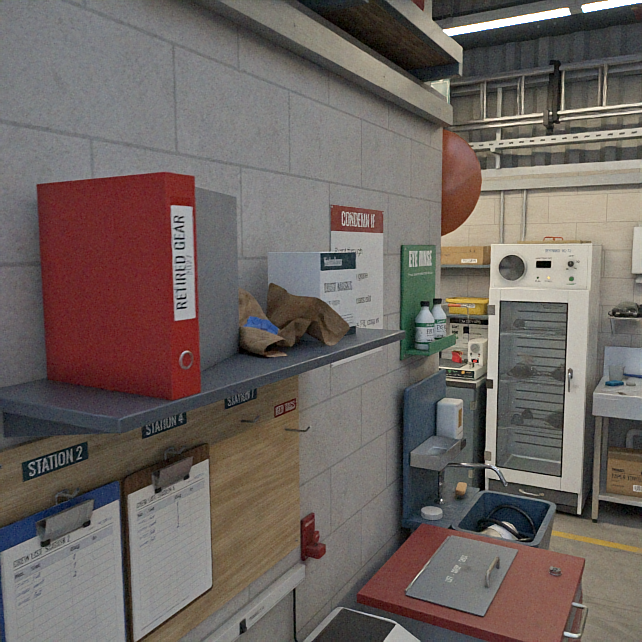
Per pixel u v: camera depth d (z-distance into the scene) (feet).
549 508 7.720
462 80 15.814
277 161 4.960
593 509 13.912
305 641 4.978
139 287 2.755
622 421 15.354
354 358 6.319
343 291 4.622
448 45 6.863
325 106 5.575
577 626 6.099
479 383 14.870
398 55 6.938
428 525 7.115
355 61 5.657
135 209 2.719
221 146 4.350
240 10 4.180
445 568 6.125
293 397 5.250
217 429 4.385
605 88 14.325
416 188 7.587
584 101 15.505
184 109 4.011
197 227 3.266
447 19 12.216
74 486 3.347
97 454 3.472
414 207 7.561
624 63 14.592
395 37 6.346
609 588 11.273
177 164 3.981
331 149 5.709
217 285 3.573
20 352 3.088
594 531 13.537
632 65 14.518
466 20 12.056
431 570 6.089
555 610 5.435
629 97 15.072
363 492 6.693
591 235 15.264
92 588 3.439
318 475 5.805
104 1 3.423
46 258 3.078
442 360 15.988
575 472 14.011
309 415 5.604
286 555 5.381
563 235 15.573
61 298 3.048
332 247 5.800
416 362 7.886
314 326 4.193
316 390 5.692
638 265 14.470
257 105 4.691
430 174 7.984
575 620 5.938
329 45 5.235
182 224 2.707
